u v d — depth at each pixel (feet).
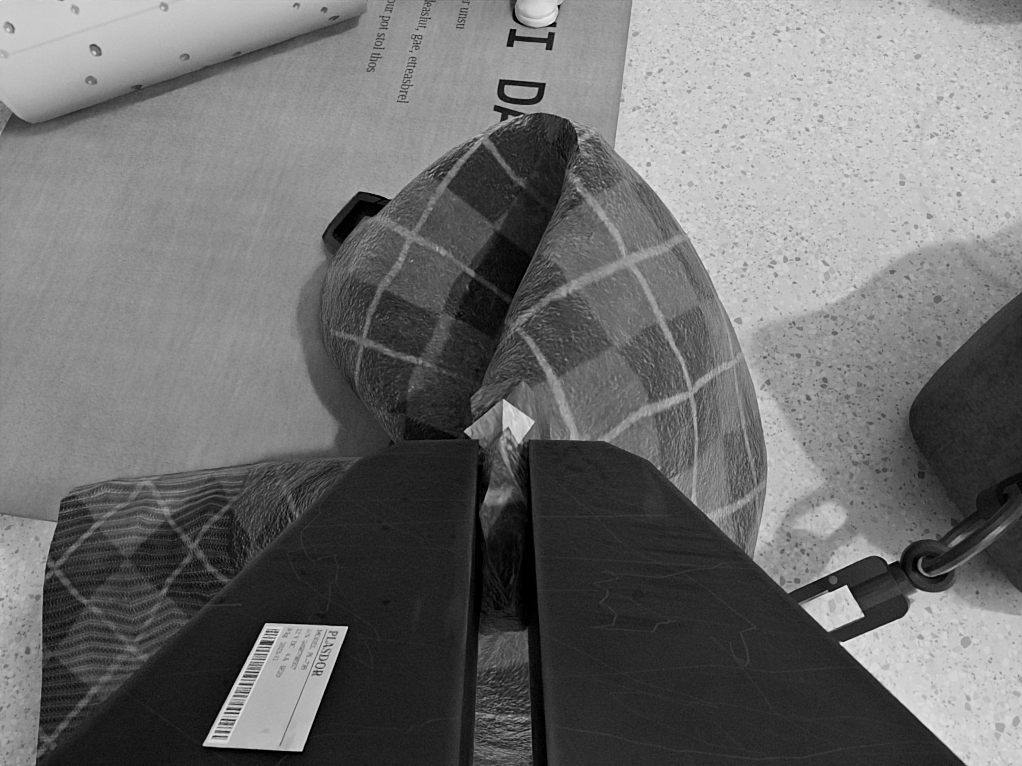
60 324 0.638
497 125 0.496
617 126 0.719
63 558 0.534
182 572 0.512
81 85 0.664
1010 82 0.723
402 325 0.483
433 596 0.235
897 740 0.189
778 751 0.185
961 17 0.759
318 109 0.724
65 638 0.521
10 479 0.584
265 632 0.220
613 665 0.210
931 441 0.539
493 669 0.372
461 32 0.757
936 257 0.649
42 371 0.621
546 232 0.419
